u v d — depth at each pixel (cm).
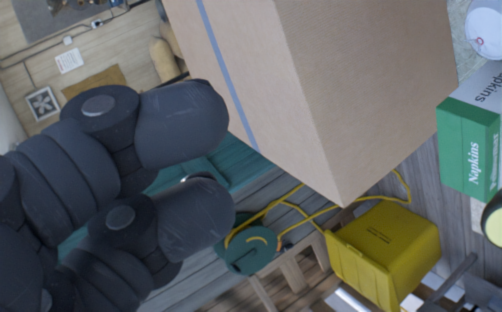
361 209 311.5
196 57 147.5
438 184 222.0
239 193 225.7
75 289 6.6
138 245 8.1
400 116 110.0
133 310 7.4
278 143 116.0
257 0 90.6
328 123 95.2
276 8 85.6
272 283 287.4
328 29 93.9
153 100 9.0
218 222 9.4
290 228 230.8
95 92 9.1
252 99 117.7
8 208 5.4
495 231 49.9
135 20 470.8
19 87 385.6
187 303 206.1
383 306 218.4
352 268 233.9
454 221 223.1
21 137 360.4
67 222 6.5
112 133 7.9
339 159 97.8
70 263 7.2
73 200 6.7
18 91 384.8
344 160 98.8
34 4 393.3
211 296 216.4
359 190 102.4
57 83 414.4
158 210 9.0
